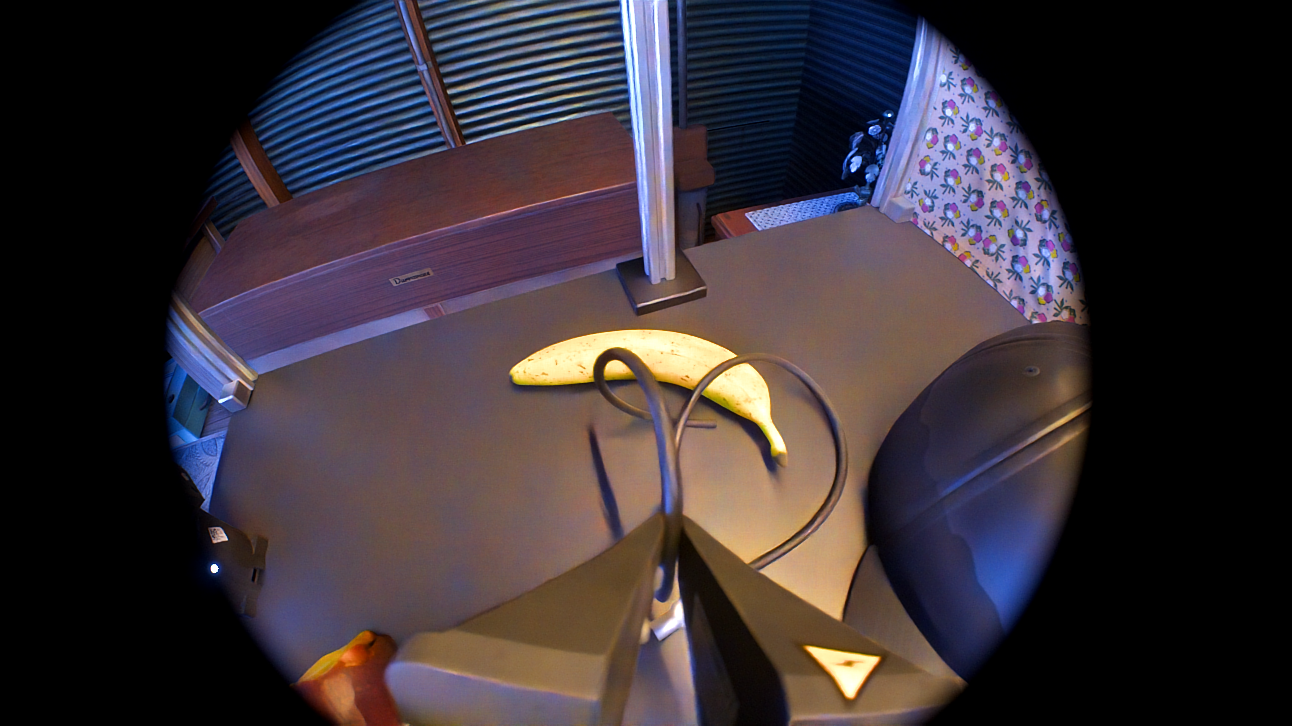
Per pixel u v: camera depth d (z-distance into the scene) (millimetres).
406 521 229
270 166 1066
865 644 54
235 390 291
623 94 1247
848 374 263
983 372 159
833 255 340
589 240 866
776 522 210
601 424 258
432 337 326
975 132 266
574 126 1010
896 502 175
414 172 949
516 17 1001
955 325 279
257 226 910
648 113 221
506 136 1021
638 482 232
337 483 249
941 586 139
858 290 311
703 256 355
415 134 1166
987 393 150
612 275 351
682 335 256
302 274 731
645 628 91
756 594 70
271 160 1072
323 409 290
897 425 206
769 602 67
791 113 1426
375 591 205
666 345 250
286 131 1028
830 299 307
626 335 259
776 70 1290
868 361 268
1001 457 132
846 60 1092
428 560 214
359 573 212
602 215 829
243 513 239
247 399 302
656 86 214
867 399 250
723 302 317
